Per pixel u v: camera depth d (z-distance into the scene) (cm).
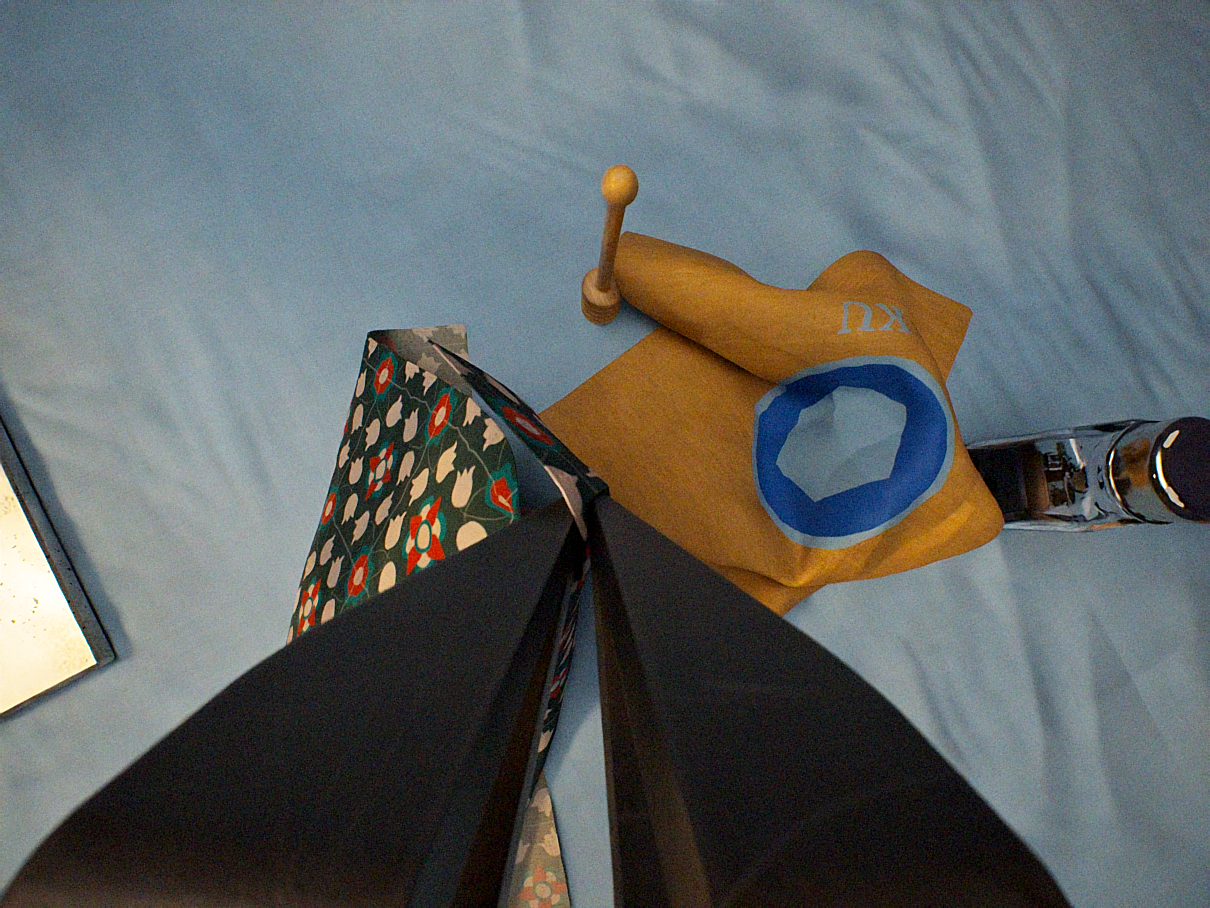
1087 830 27.2
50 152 26.0
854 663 27.0
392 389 20.1
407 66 27.6
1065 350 29.1
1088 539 28.4
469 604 5.2
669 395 25.6
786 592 25.5
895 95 29.6
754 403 27.0
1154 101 30.8
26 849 23.6
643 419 25.1
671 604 5.5
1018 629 27.7
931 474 20.8
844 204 28.8
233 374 25.8
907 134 29.4
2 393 25.0
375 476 19.4
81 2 26.7
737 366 27.2
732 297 22.0
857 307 20.8
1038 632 27.8
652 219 28.0
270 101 27.0
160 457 25.3
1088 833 27.2
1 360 25.1
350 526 19.5
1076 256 29.6
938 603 27.5
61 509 24.8
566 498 8.2
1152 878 27.2
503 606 5.3
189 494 25.3
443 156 27.4
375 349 21.8
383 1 27.8
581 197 27.8
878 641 27.1
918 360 20.3
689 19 29.0
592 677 26.0
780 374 23.8
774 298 21.4
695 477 22.9
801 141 28.9
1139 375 29.3
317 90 27.2
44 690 23.3
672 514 22.1
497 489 11.4
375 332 24.7
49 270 25.6
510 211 27.5
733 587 6.0
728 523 22.4
